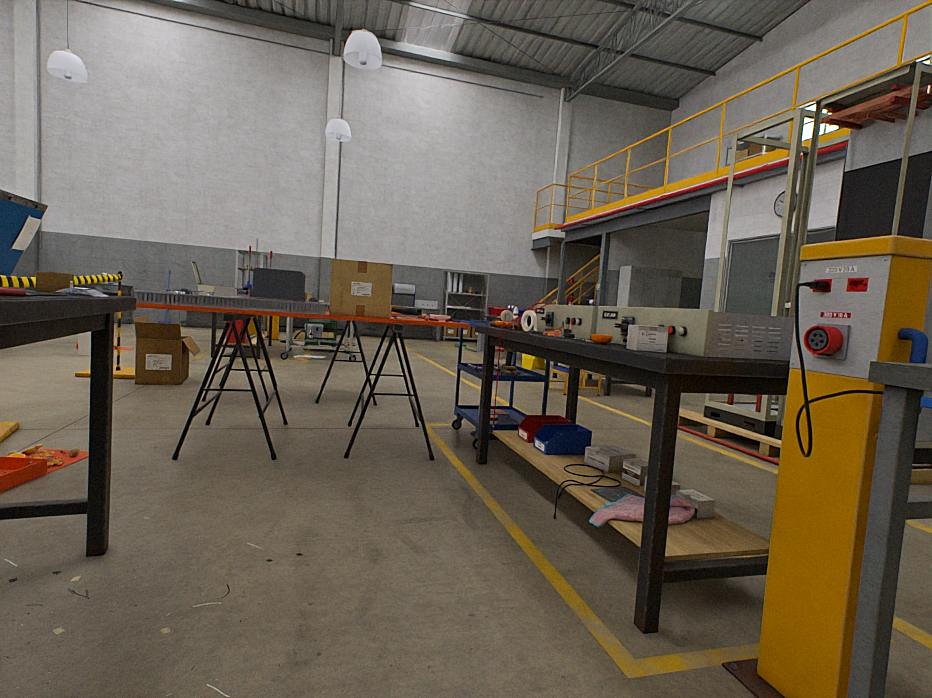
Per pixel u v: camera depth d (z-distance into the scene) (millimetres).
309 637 1369
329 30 11956
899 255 1083
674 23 11651
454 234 13504
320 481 2521
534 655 1359
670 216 8679
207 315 12062
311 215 12490
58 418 3356
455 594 1616
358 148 12650
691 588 1760
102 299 1417
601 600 1643
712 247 7653
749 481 3023
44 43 10788
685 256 11067
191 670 1228
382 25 11951
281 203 12282
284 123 12146
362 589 1609
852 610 1140
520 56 12913
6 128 10740
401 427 3722
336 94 12262
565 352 2033
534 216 14073
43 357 5875
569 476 2231
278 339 10207
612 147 14527
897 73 3033
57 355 6100
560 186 14042
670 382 1435
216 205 11908
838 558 1153
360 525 2060
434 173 13216
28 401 3761
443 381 6135
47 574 1589
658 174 15008
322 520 2083
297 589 1586
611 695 1239
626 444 3690
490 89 13421
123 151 11322
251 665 1255
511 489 2593
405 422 3887
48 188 11018
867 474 1116
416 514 2204
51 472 2418
